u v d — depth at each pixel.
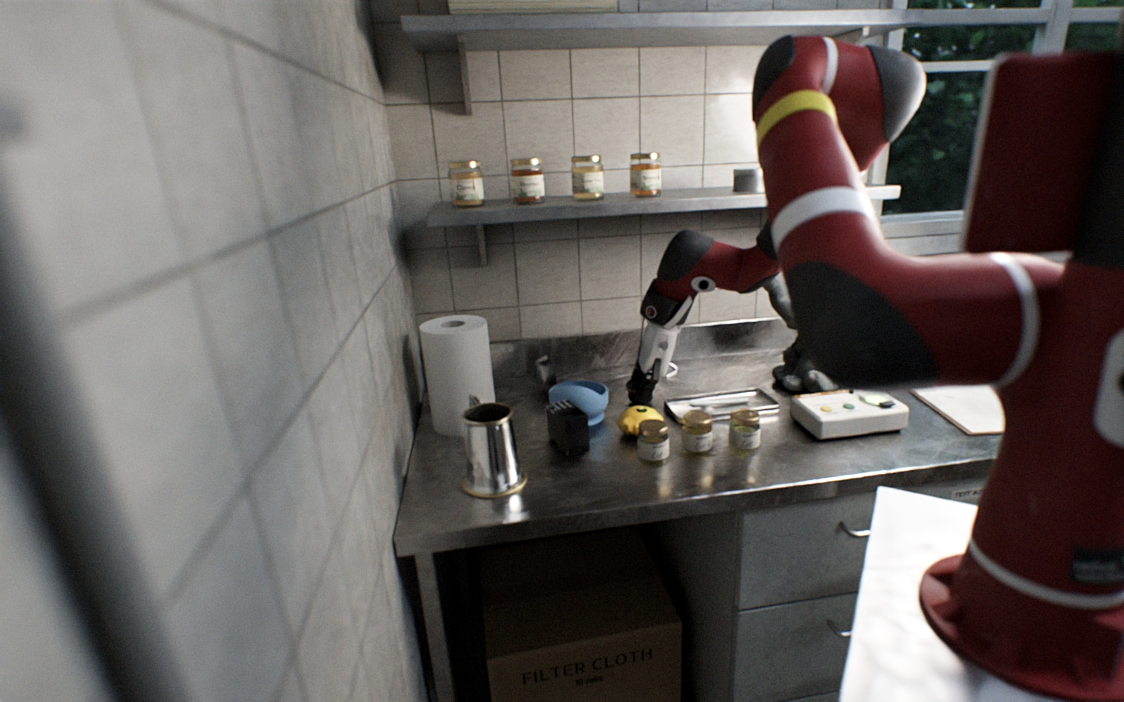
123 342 0.290
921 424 1.140
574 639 1.189
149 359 0.311
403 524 0.905
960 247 0.535
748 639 1.068
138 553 0.250
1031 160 0.499
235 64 0.463
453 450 1.119
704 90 1.336
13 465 0.219
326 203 0.694
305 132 0.636
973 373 0.573
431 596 0.972
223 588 0.365
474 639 1.536
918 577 0.718
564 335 1.460
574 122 1.312
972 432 1.094
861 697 0.570
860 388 0.592
